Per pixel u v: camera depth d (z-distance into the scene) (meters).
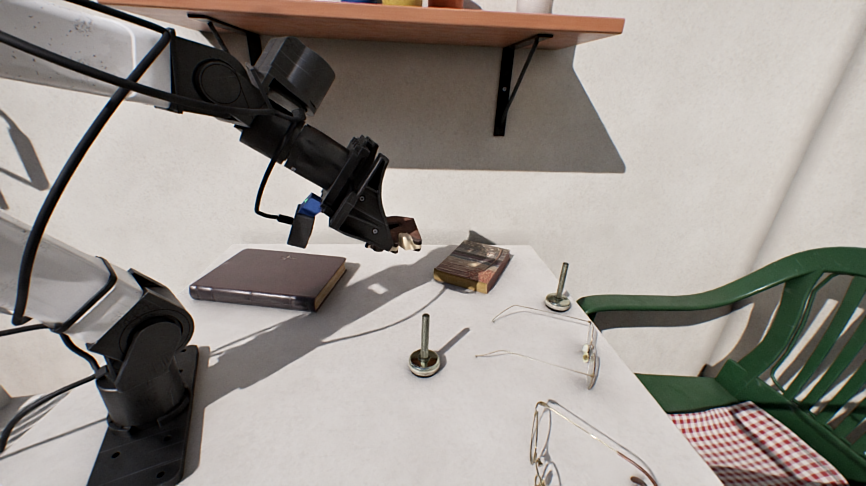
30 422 0.722
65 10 0.246
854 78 0.765
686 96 0.779
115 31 0.262
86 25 0.253
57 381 0.974
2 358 0.932
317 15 0.471
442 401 0.419
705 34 0.731
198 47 0.296
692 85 0.771
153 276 0.867
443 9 0.478
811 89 0.792
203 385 0.429
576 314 0.594
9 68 0.235
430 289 0.650
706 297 0.832
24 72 0.240
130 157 0.752
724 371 0.865
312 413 0.398
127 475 0.320
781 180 0.878
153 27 0.266
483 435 0.380
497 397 0.428
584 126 0.790
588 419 0.404
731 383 0.849
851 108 0.769
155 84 0.283
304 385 0.434
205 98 0.311
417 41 0.669
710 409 0.814
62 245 0.292
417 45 0.703
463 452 0.362
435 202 0.839
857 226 0.757
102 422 0.380
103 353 0.311
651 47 0.734
